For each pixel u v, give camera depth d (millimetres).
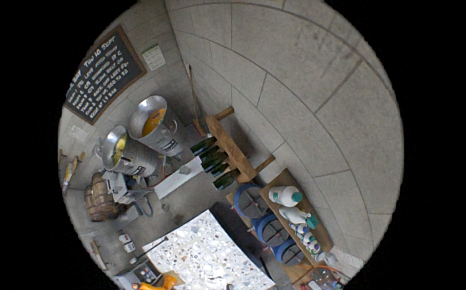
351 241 257
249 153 1111
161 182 1748
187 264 905
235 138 1236
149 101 1117
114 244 1063
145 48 663
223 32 331
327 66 154
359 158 184
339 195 307
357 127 162
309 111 290
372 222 142
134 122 1068
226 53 434
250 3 148
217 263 928
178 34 665
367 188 171
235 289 777
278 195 438
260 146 789
